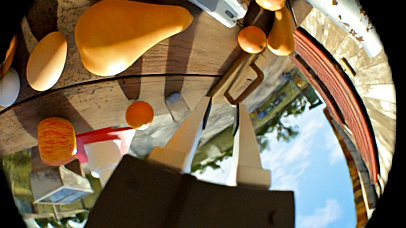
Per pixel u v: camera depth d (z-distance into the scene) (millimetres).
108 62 63
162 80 198
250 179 54
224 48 199
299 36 658
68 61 74
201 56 193
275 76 3376
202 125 100
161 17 75
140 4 59
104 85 137
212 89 314
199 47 173
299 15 163
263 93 4398
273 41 188
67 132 104
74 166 1427
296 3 124
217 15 110
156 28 77
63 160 93
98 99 148
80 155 271
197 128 85
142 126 188
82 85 112
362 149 394
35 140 84
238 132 86
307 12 153
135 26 60
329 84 846
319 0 54
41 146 61
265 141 45858
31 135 72
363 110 299
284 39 168
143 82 179
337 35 215
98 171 260
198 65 210
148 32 73
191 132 82
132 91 180
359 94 293
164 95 236
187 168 66
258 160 65
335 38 252
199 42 164
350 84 381
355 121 474
